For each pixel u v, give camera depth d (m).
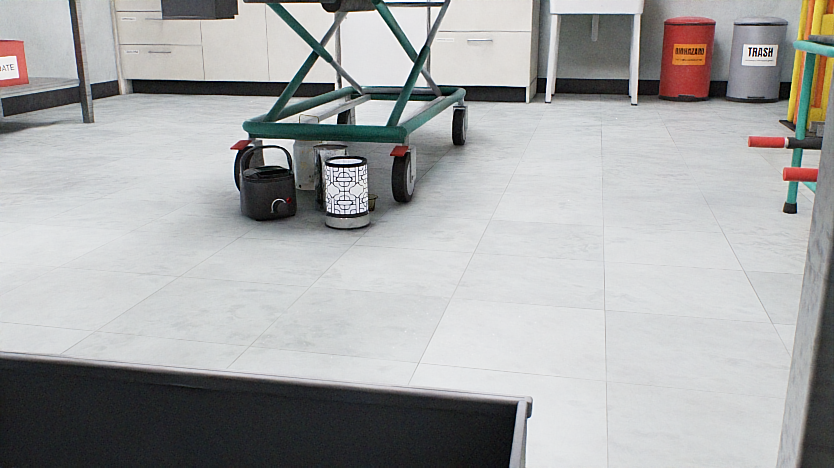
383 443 0.336
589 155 3.060
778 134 3.529
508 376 1.249
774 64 4.557
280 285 1.658
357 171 2.032
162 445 0.359
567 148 3.210
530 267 1.765
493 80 4.639
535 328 1.433
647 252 1.867
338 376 1.252
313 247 1.916
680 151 3.135
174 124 3.897
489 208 2.274
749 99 4.623
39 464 0.376
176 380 0.345
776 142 2.161
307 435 0.342
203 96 5.083
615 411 1.141
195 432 0.353
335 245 1.931
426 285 1.655
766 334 1.403
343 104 3.062
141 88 5.258
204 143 3.360
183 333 1.418
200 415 0.350
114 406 0.358
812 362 0.396
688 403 1.163
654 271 1.735
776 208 2.262
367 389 0.329
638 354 1.326
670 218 2.161
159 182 2.625
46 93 4.501
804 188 2.503
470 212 2.232
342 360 1.308
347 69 4.840
